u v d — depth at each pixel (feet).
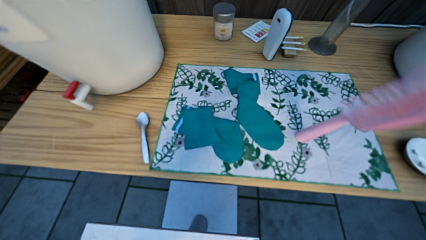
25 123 0.980
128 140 0.924
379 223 2.980
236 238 0.978
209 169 0.838
